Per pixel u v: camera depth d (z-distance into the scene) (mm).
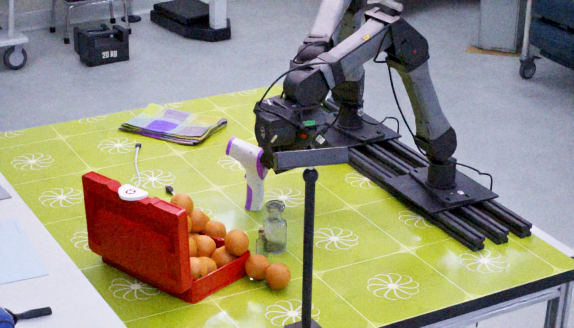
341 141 2797
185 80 5738
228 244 2214
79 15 6630
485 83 5786
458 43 6387
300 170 2724
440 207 2470
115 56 5958
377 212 2525
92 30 6090
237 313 2124
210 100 3142
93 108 5364
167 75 5803
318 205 2552
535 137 5137
